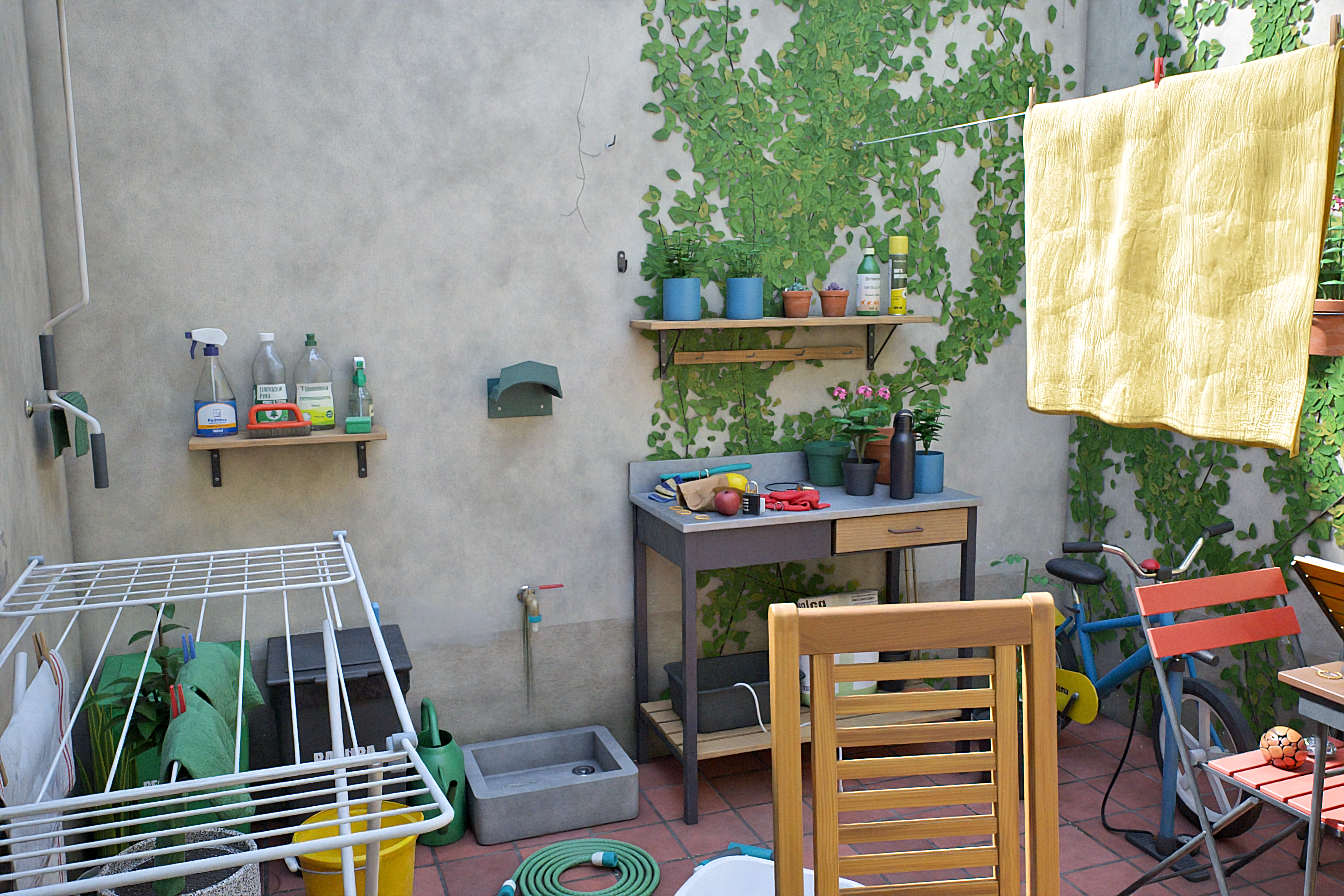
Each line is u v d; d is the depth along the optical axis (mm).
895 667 1533
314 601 3002
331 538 2995
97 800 1037
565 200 3090
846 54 3314
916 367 3544
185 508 2859
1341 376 2814
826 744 1520
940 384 3590
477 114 2977
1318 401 2881
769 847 2868
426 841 2886
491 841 2887
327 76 2837
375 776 1260
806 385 3425
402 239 2954
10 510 2150
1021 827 2960
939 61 3432
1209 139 2065
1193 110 2107
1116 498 3600
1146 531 3478
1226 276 2056
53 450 2613
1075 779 3239
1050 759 1549
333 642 1567
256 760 3006
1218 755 2847
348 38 2842
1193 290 2136
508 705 3232
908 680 3500
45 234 2669
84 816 982
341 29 2833
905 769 1537
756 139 3254
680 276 3067
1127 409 2311
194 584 2891
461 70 2948
